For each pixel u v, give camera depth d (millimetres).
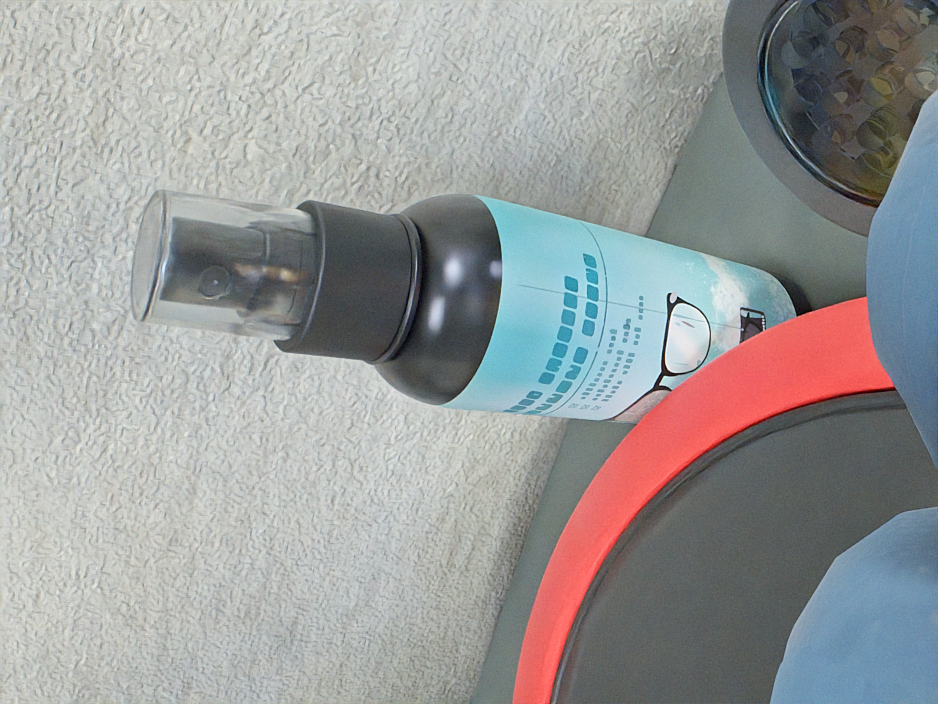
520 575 292
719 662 176
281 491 219
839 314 164
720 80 248
